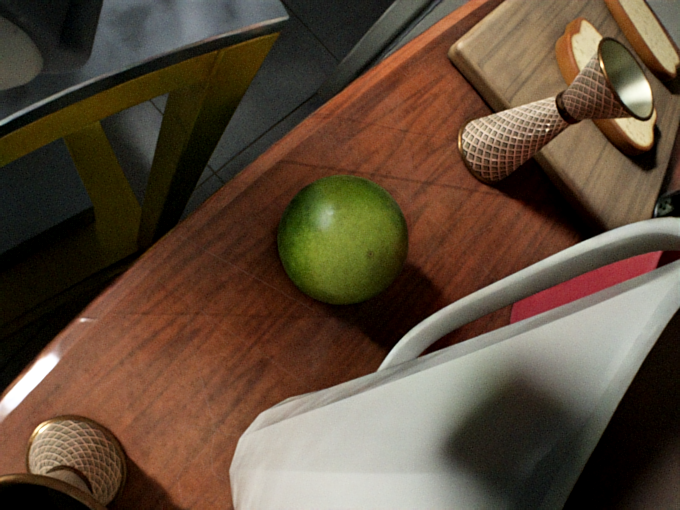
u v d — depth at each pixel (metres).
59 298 0.778
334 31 1.372
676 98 0.426
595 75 0.205
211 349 0.215
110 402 0.192
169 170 0.453
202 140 0.395
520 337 0.068
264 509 0.114
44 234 0.701
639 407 0.120
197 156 0.431
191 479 0.200
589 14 0.374
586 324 0.055
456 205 0.287
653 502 0.121
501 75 0.300
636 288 0.053
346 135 0.263
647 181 0.359
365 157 0.266
